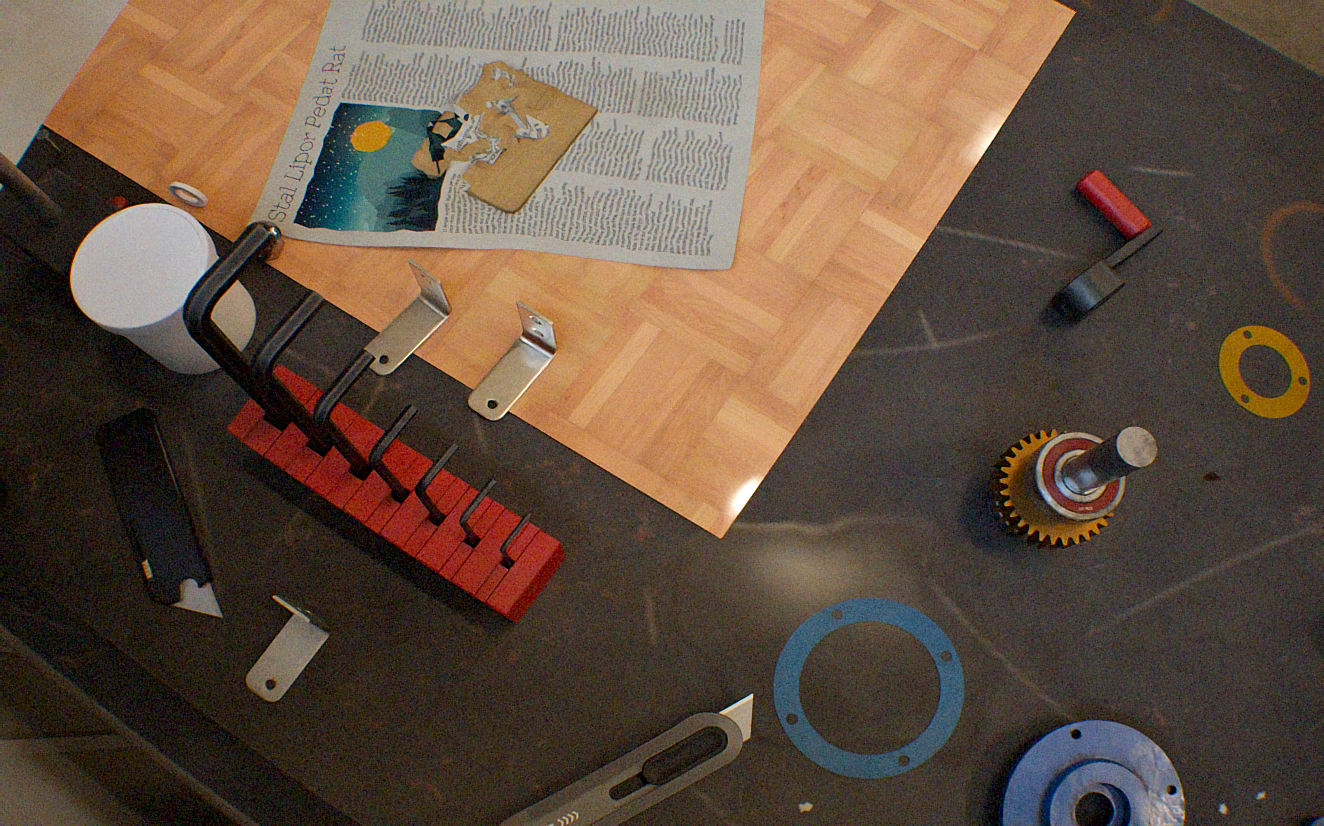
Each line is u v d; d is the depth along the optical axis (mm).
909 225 568
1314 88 614
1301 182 590
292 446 470
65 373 530
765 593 504
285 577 500
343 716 480
